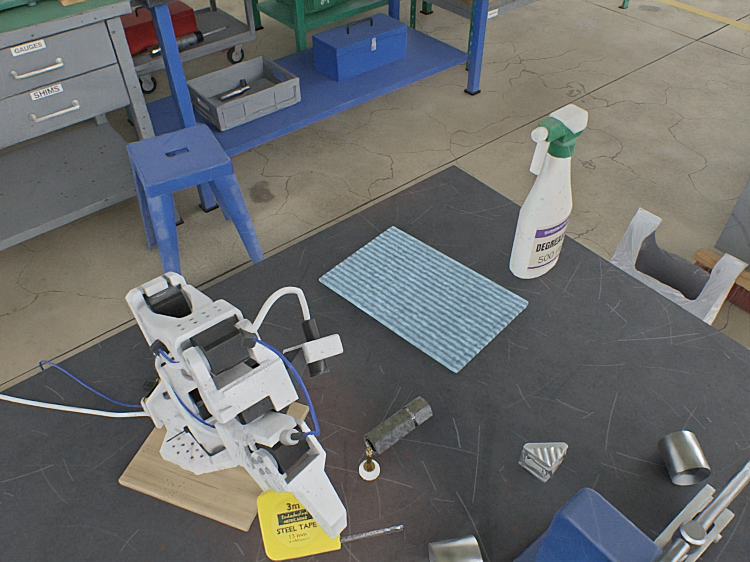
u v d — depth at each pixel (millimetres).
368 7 3500
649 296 890
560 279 918
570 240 981
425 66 2926
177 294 538
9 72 1706
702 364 801
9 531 658
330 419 752
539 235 854
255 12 3611
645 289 900
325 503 448
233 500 670
